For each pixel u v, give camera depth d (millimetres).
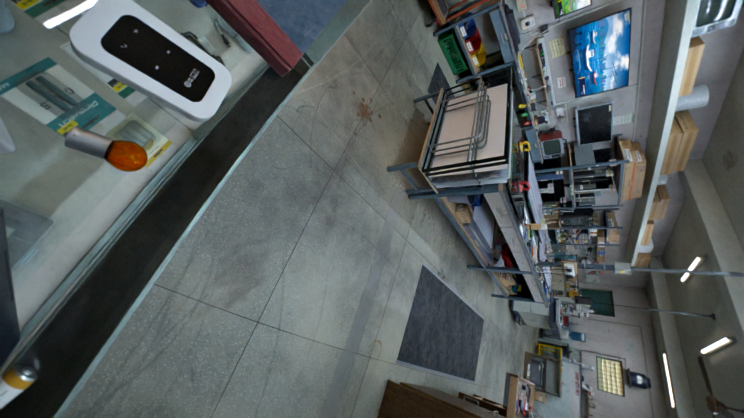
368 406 1607
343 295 1535
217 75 219
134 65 173
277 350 1176
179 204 210
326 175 1516
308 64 331
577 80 3015
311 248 1390
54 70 300
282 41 266
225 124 245
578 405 4905
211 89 214
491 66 3300
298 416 1217
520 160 2122
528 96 3253
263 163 1216
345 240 1589
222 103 480
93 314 161
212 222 1018
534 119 3428
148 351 810
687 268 4104
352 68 1770
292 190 1330
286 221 1288
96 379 703
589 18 2571
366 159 1805
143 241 188
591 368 6104
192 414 882
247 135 262
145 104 556
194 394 896
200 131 590
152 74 181
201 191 224
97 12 157
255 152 1188
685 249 4141
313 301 1365
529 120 3441
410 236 2157
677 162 3060
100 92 495
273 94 289
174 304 885
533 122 3408
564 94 3358
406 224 2125
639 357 6148
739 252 2609
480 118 1868
